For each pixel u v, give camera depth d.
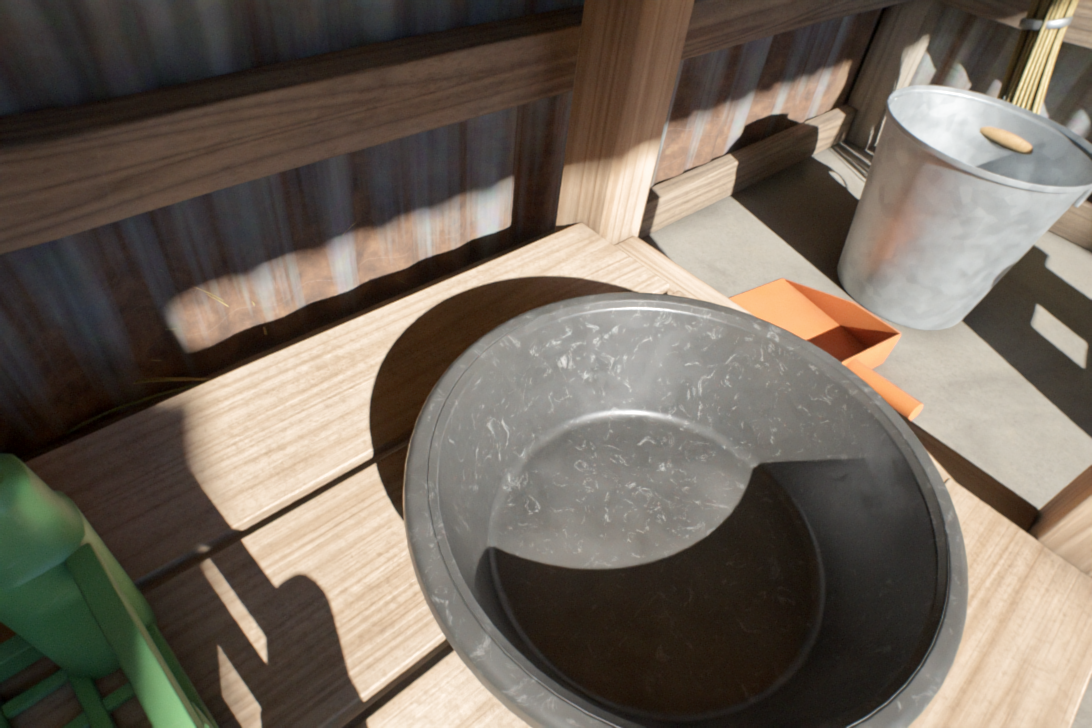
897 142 0.859
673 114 1.013
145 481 0.433
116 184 0.466
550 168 0.867
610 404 0.512
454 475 0.387
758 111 1.174
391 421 0.492
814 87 1.250
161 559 0.397
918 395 0.883
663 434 0.509
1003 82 1.061
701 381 0.502
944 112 0.981
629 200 0.697
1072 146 0.893
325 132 0.556
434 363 0.538
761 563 0.440
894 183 0.879
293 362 0.522
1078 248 1.217
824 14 1.007
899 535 0.392
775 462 0.487
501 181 0.820
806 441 0.468
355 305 0.776
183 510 0.422
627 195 0.689
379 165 0.689
